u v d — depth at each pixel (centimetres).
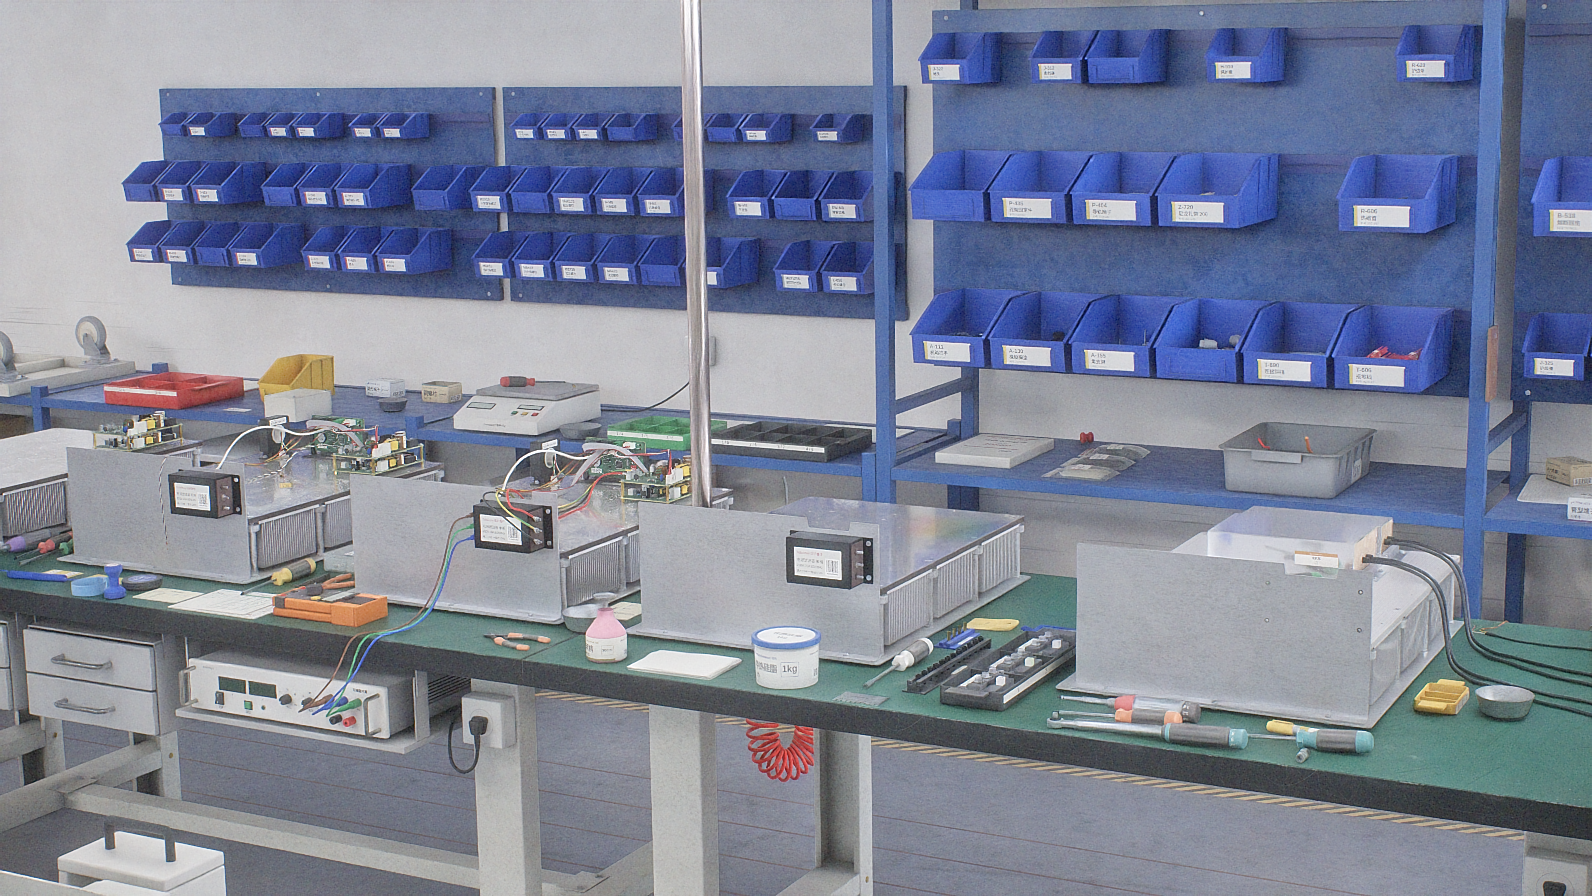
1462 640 369.9
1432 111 525.0
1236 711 330.8
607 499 432.1
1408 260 533.3
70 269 786.5
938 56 568.6
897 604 366.2
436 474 470.7
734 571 370.4
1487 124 493.6
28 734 530.2
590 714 606.5
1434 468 565.8
